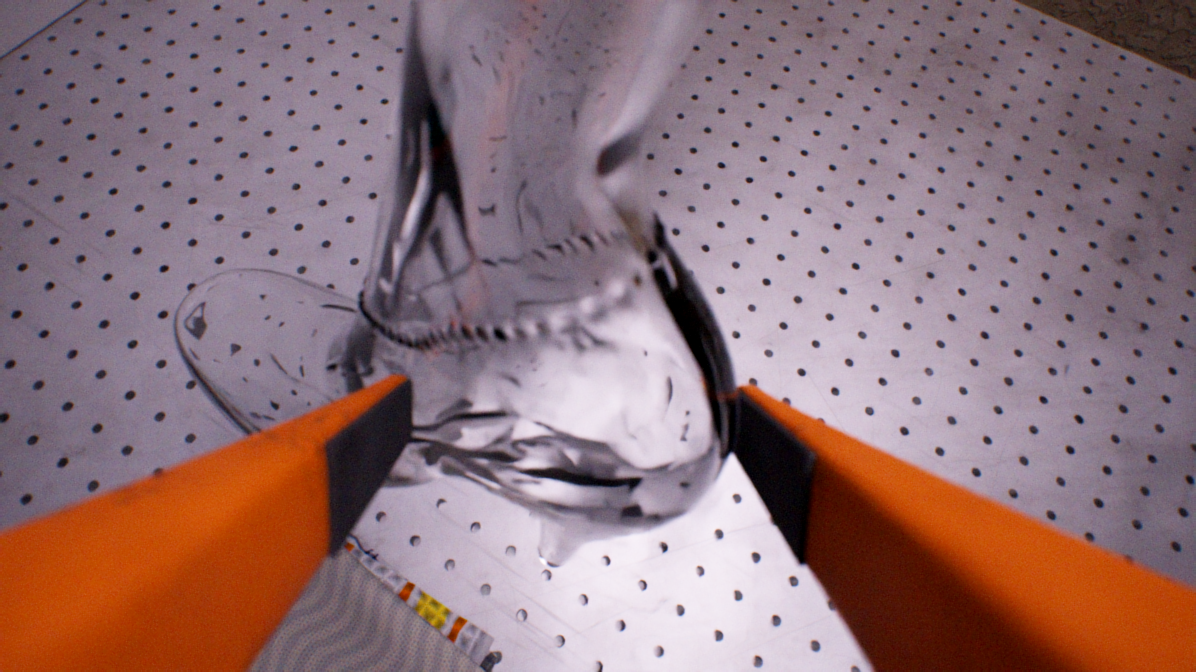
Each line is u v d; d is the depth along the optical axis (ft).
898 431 1.387
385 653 1.080
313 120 1.621
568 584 1.216
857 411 1.400
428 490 1.269
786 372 1.426
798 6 1.917
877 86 1.804
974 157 1.721
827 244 1.574
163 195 1.502
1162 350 1.515
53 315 1.364
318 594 1.111
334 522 0.283
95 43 1.675
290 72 1.680
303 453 0.259
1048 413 1.429
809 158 1.681
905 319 1.502
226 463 0.236
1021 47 1.910
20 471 1.232
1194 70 3.295
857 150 1.703
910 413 1.406
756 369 1.424
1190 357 1.513
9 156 1.517
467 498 1.268
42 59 1.642
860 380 1.430
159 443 1.271
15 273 1.397
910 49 1.874
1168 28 3.219
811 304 1.501
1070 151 1.754
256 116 1.614
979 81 1.840
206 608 0.188
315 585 1.114
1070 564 0.178
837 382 1.425
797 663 1.187
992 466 1.369
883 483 0.239
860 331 1.484
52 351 1.332
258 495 0.221
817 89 1.784
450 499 1.265
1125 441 1.414
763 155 1.674
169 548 0.176
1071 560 0.180
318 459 0.270
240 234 1.474
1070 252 1.614
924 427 1.395
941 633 0.184
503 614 1.187
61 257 1.420
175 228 1.469
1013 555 0.182
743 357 1.434
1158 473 1.388
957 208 1.647
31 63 1.634
